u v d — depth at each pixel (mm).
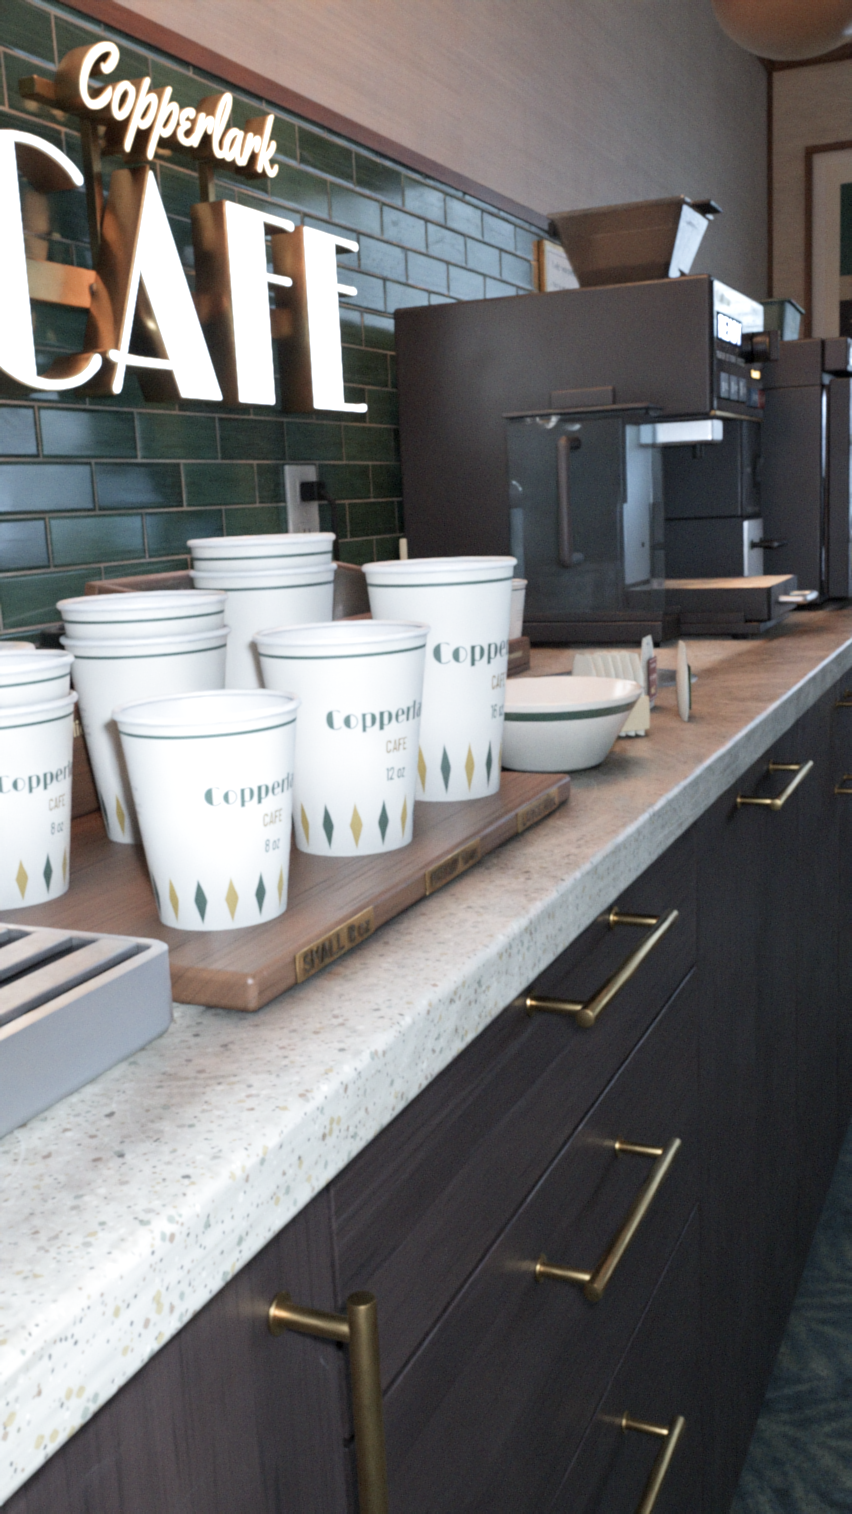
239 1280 487
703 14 3502
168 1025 496
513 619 1534
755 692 1247
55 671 607
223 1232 394
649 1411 1036
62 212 1264
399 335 1792
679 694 1118
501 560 811
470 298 2149
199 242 1398
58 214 1259
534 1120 772
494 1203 719
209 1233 387
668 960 1043
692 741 1022
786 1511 1481
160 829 560
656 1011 1015
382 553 1895
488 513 1787
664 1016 1038
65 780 624
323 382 1574
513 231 2308
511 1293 747
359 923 586
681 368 1651
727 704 1186
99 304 1252
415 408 1802
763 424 1969
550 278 2447
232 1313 483
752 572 1884
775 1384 1690
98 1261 350
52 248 1253
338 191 1745
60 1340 329
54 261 1256
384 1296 598
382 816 675
